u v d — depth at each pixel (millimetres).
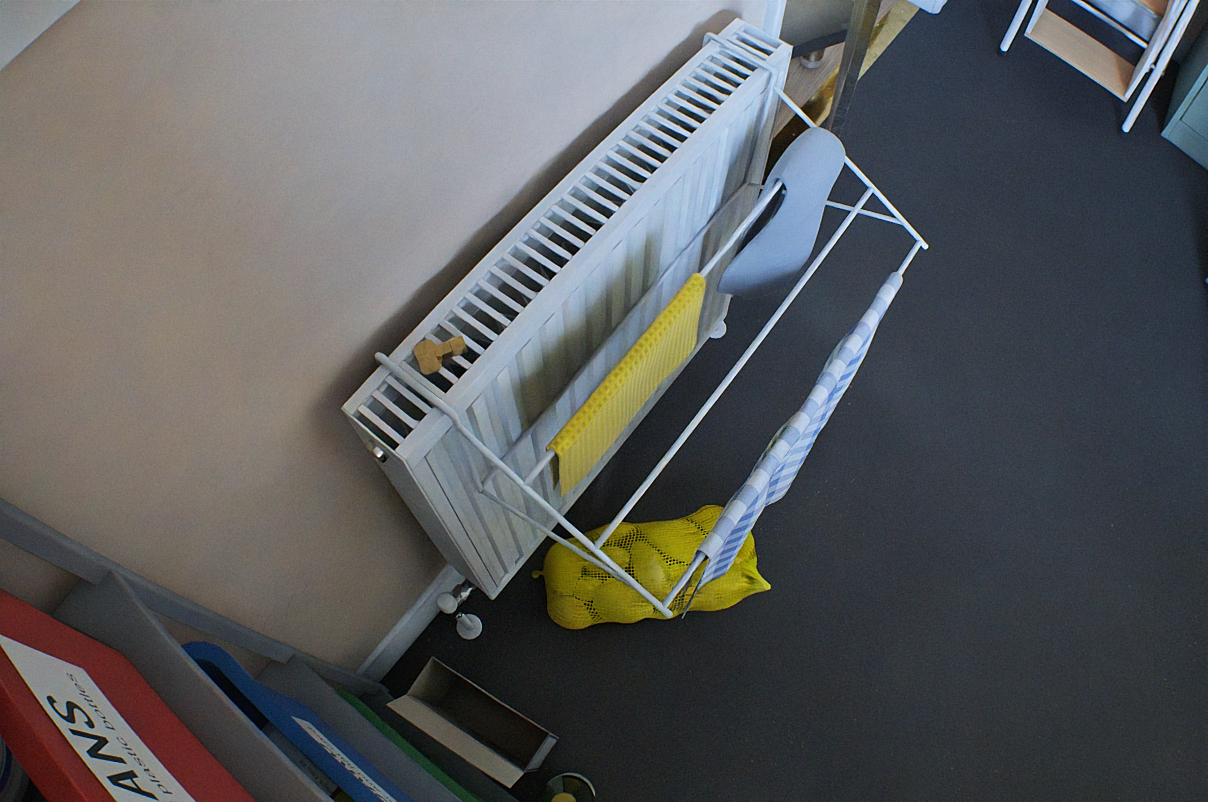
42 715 278
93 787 264
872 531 1399
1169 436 1461
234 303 543
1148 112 1857
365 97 532
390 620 1214
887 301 849
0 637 302
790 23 1664
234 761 460
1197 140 1741
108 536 548
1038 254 1643
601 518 1415
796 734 1257
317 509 821
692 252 1018
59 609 497
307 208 552
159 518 595
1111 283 1616
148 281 459
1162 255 1653
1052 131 1802
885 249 1642
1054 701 1255
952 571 1364
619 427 822
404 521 1039
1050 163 1756
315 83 484
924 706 1267
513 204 801
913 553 1380
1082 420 1480
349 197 585
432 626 1338
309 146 516
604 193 839
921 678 1287
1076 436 1466
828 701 1278
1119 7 1988
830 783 1220
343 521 889
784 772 1231
